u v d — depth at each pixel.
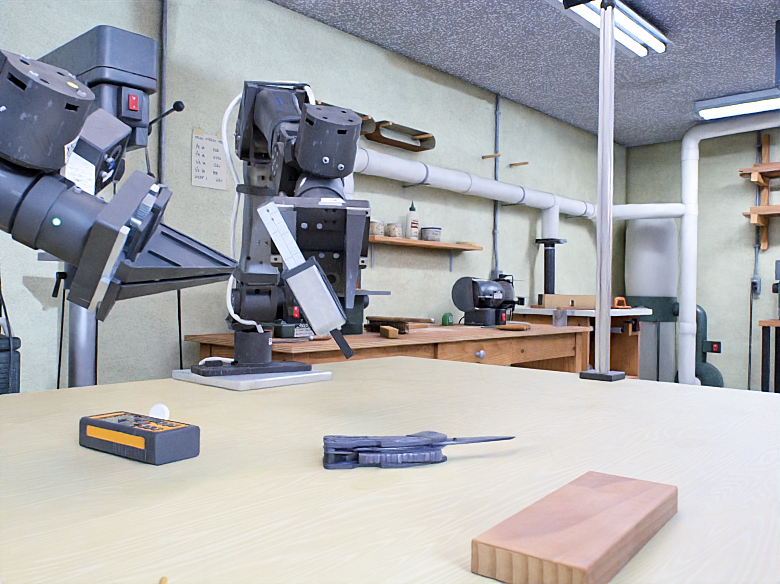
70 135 0.493
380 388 1.043
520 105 4.184
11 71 0.462
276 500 0.483
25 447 0.628
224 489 0.508
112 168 0.596
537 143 4.341
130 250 0.522
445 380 1.149
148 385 1.035
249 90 0.969
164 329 2.416
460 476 0.554
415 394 0.988
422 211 3.486
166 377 2.423
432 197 3.546
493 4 2.743
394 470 0.569
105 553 0.383
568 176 4.656
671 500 0.455
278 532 0.420
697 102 4.064
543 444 0.676
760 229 4.721
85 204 0.512
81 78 1.810
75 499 0.478
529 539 0.363
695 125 4.508
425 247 3.507
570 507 0.418
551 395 1.000
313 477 0.544
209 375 1.040
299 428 0.734
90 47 1.775
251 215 1.048
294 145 0.771
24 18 2.061
